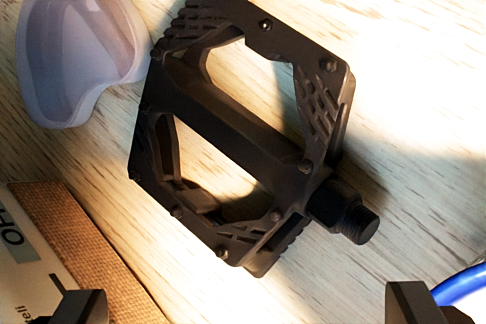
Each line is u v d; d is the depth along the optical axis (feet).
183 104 1.080
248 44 1.014
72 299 0.453
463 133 0.920
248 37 1.014
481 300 0.604
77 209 1.270
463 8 0.921
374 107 0.991
